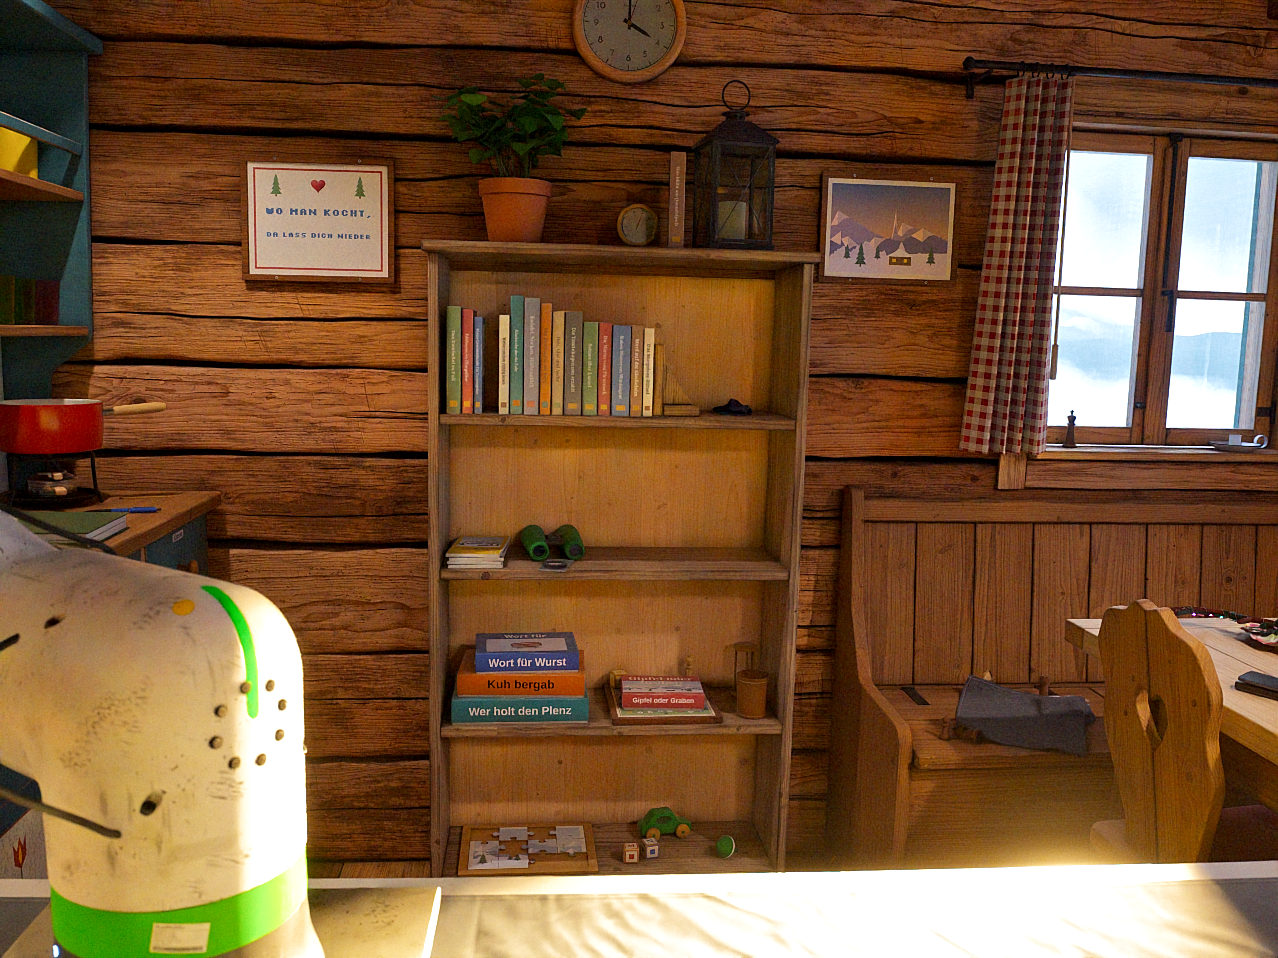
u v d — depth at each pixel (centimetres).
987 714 232.5
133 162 228.0
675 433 245.1
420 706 250.1
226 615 54.5
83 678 52.5
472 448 241.3
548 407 218.0
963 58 241.0
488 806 253.4
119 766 52.1
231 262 232.3
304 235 232.1
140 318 232.2
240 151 229.7
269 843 56.7
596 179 237.1
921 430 252.2
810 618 255.9
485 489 242.8
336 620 245.6
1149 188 256.6
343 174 231.1
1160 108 244.8
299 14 226.8
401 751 251.3
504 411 217.3
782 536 232.8
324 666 246.5
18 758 56.6
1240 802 220.7
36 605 57.3
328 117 230.1
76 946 54.3
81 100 220.2
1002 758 210.9
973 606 253.4
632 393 219.2
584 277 238.3
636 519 247.1
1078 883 80.1
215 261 232.0
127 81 225.4
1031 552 254.1
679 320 241.6
